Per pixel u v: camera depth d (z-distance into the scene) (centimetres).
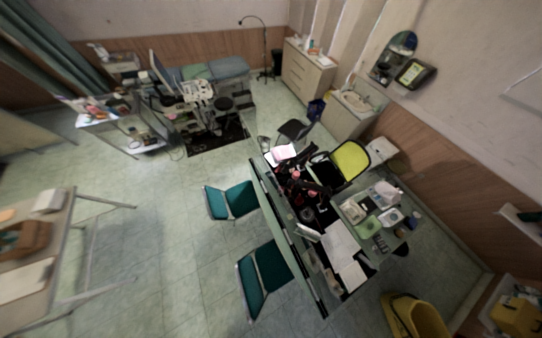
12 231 99.3
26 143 204.6
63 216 116.5
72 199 124.8
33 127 194.7
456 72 144.0
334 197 222.0
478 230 173.7
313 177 155.6
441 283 173.3
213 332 138.3
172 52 287.9
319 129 300.7
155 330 136.2
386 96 208.0
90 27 221.5
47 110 271.6
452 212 190.1
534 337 109.2
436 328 128.4
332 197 221.7
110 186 204.9
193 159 238.9
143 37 254.0
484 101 135.6
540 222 132.7
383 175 250.9
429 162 192.0
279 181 149.1
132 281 149.1
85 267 156.4
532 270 147.7
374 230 124.1
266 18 315.4
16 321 85.6
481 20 121.7
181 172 224.8
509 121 127.9
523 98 117.1
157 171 222.6
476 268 184.7
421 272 177.7
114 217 184.3
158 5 234.6
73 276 151.8
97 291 119.0
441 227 208.7
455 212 187.2
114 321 137.2
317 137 287.9
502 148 136.5
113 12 220.4
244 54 352.0
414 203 227.0
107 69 237.5
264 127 291.5
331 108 261.6
